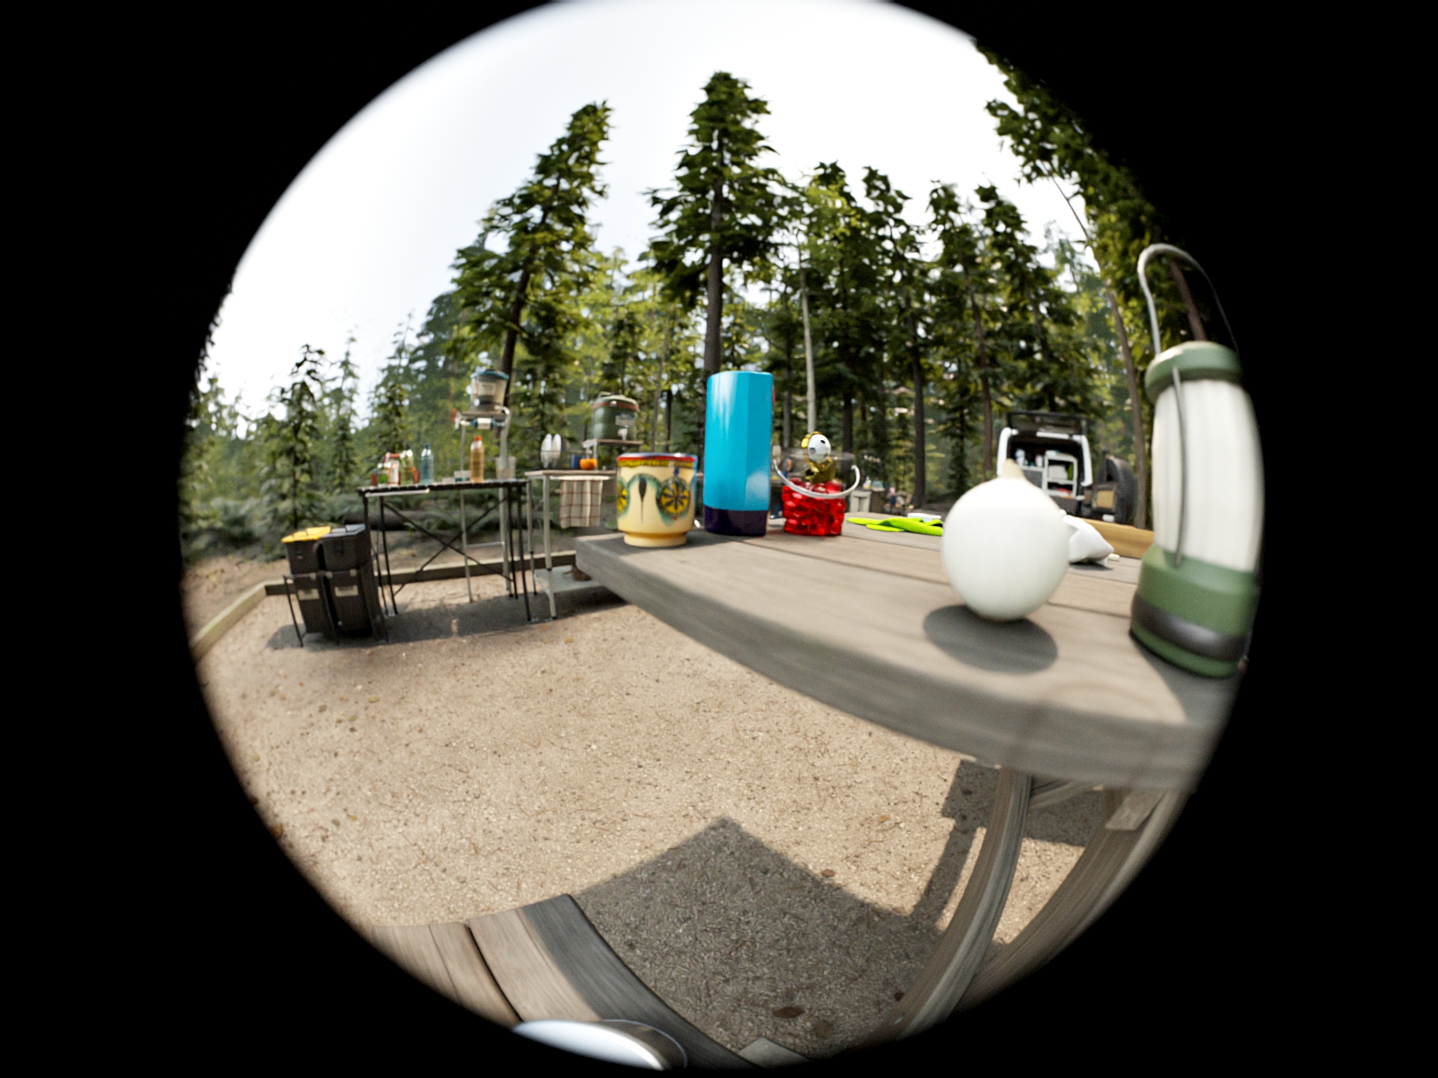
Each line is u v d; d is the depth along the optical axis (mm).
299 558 693
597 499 1838
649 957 223
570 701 1071
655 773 782
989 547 127
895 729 117
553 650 1428
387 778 414
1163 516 64
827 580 239
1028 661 98
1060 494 2854
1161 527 67
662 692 1211
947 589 209
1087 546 241
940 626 149
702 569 261
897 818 559
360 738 477
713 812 651
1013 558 116
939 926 200
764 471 409
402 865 198
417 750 579
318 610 792
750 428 399
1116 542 301
